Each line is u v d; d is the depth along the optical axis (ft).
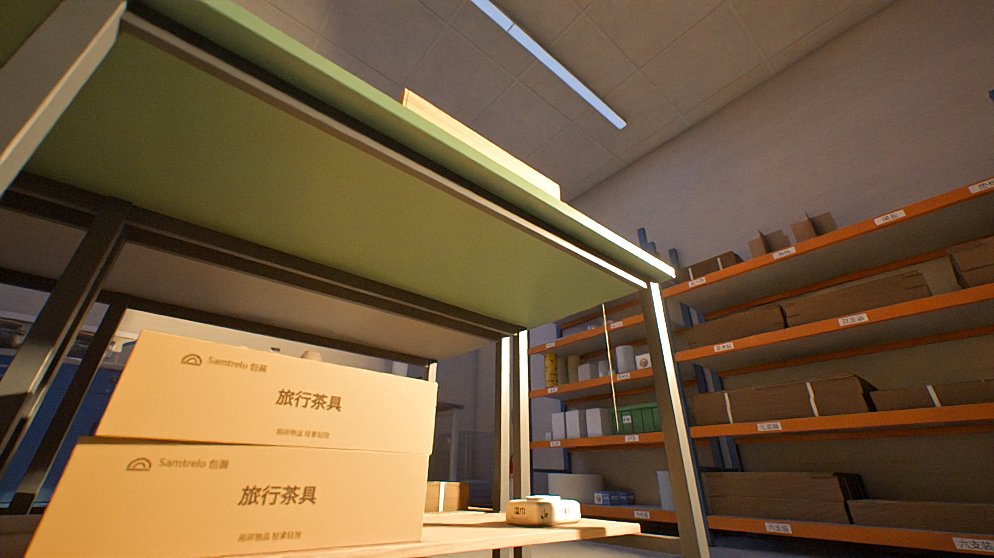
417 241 3.185
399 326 4.987
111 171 2.500
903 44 7.314
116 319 4.080
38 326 2.289
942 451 5.499
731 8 7.798
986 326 5.461
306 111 1.919
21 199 2.685
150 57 1.810
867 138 7.302
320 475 1.935
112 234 2.649
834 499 5.051
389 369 12.245
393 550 1.944
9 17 1.660
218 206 2.810
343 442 2.062
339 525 1.910
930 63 6.919
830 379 5.425
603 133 10.671
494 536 2.333
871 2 7.673
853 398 5.182
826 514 5.042
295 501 1.837
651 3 7.751
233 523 1.678
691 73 9.064
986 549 3.947
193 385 1.739
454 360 13.916
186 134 2.218
